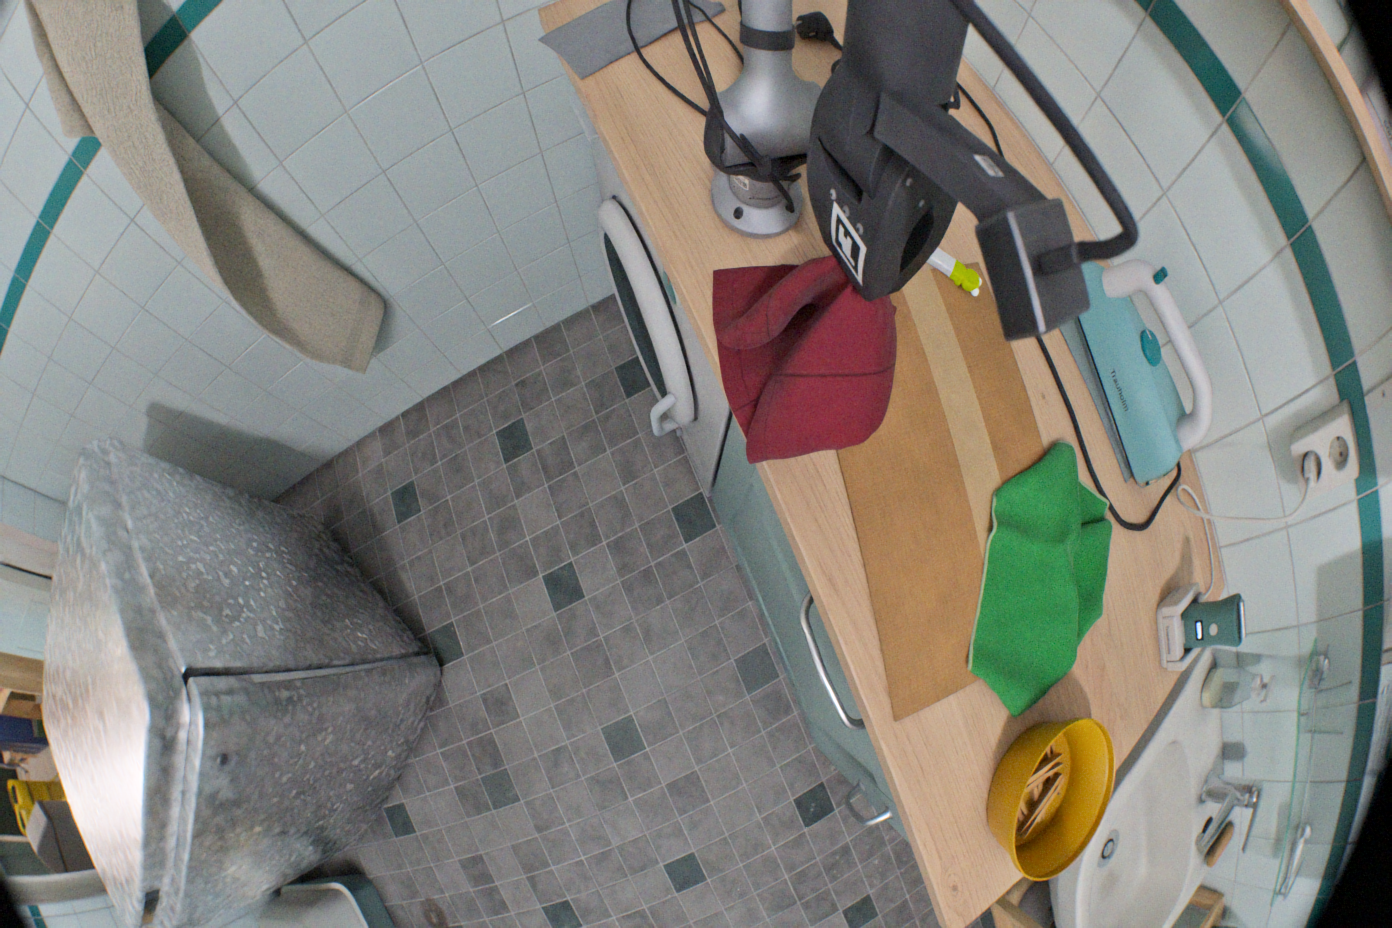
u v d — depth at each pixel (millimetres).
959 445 445
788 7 330
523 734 1200
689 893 1070
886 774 393
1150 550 404
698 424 1000
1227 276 302
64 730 269
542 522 1347
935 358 469
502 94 768
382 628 1107
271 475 1273
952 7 154
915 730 383
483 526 1348
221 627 562
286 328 739
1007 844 300
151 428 771
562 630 1272
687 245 513
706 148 437
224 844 427
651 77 586
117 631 338
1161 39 261
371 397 1291
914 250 279
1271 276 225
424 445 1413
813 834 1103
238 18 361
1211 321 350
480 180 910
